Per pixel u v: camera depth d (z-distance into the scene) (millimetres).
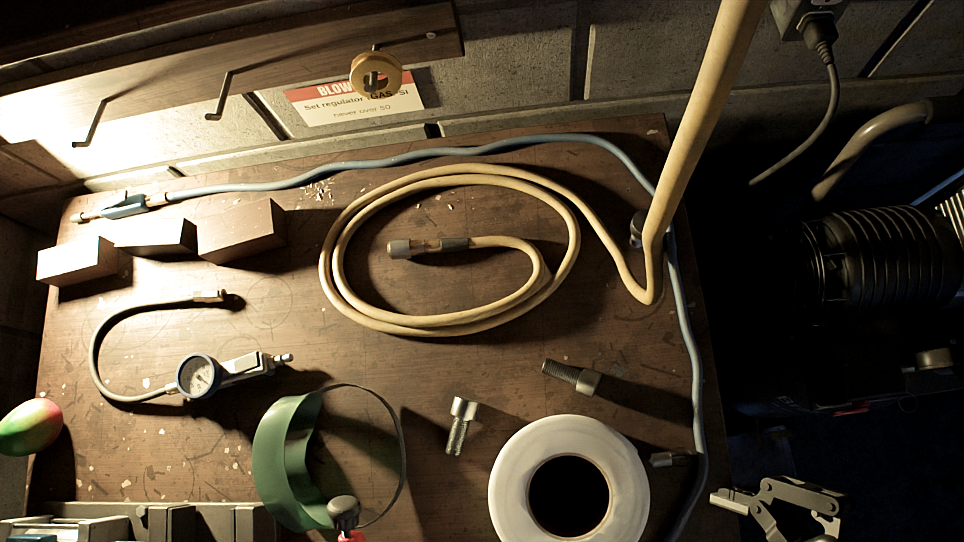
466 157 745
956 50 641
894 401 801
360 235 731
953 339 675
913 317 759
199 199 779
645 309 659
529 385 650
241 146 776
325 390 642
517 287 686
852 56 654
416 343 680
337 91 671
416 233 722
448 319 659
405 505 627
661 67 672
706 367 631
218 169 829
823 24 507
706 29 604
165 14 319
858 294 646
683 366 635
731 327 1126
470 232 714
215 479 659
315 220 745
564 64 660
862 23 593
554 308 673
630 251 682
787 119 803
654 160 713
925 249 632
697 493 582
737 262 1547
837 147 902
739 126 819
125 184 838
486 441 637
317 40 553
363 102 698
